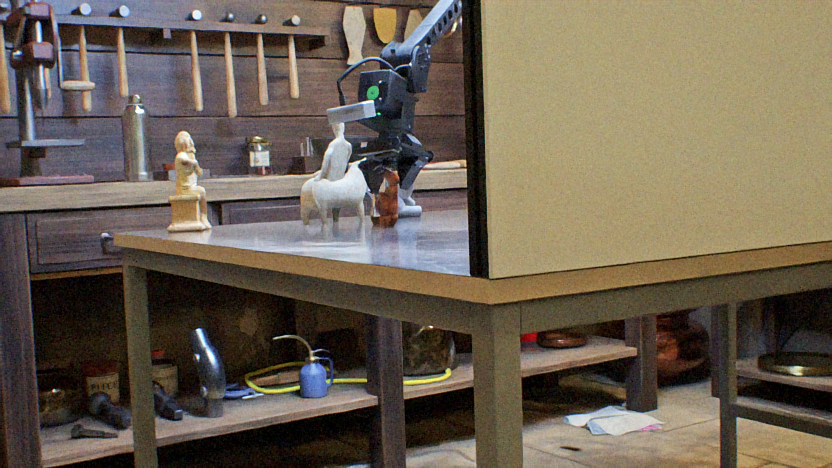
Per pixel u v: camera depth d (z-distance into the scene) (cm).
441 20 187.6
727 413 274.2
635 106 98.3
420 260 109.9
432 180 296.3
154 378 295.1
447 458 308.0
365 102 165.3
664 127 100.6
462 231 154.1
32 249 235.2
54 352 299.0
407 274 102.0
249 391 296.4
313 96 339.9
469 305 95.2
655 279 102.0
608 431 328.6
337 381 312.6
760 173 108.8
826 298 371.2
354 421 355.9
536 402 375.0
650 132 99.6
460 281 94.4
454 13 192.3
